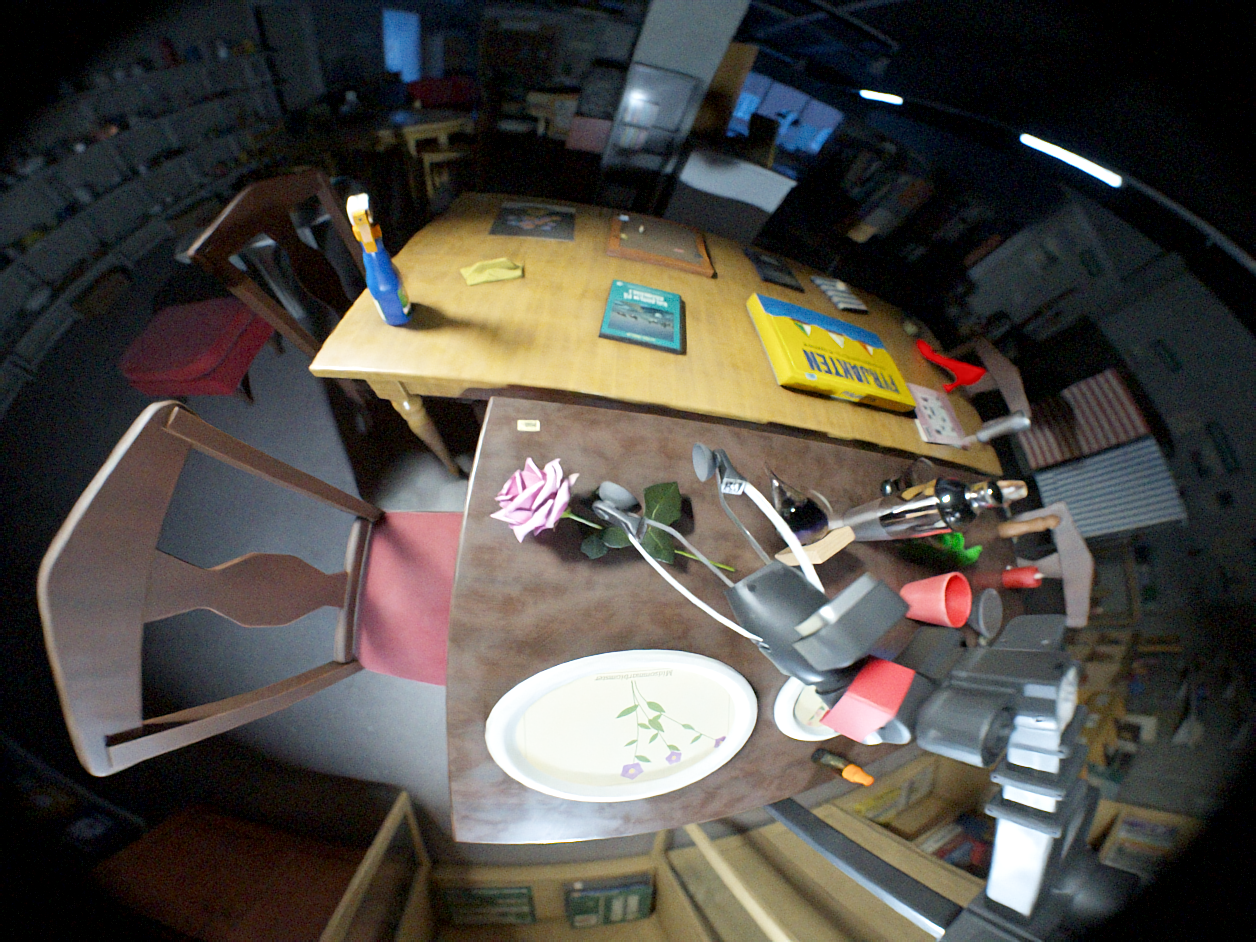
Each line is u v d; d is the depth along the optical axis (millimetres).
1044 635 97
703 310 602
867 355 634
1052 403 1292
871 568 472
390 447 1079
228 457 249
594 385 466
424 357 422
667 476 447
